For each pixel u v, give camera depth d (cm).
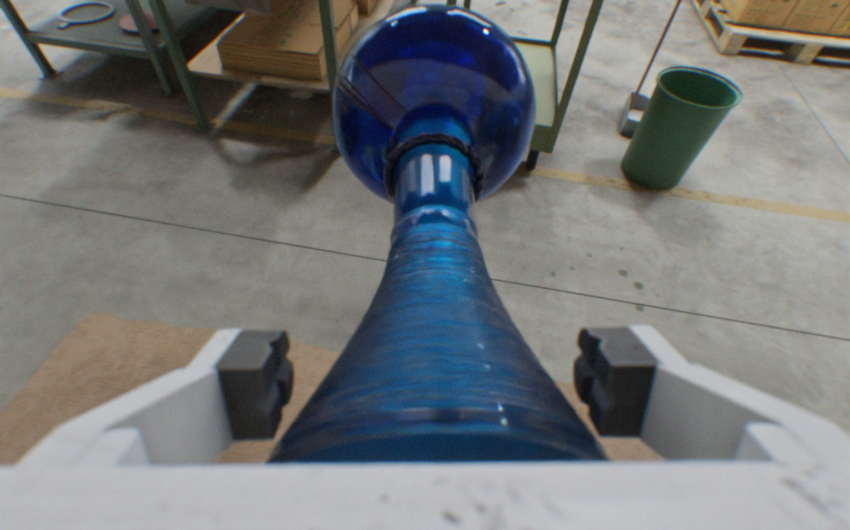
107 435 6.4
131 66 243.2
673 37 295.8
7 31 263.4
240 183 185.7
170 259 158.4
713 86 178.0
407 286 11.7
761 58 280.9
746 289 160.2
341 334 141.7
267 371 8.5
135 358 63.2
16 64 239.7
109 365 62.1
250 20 197.5
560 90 245.3
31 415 56.5
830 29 273.2
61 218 168.9
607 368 8.3
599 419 8.7
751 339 146.7
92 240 162.6
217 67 192.2
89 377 60.6
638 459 56.7
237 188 183.7
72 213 170.8
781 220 184.6
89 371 61.3
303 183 187.3
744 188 197.0
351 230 171.0
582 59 151.1
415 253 13.3
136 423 6.9
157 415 7.2
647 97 229.1
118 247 160.9
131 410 6.9
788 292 160.1
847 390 136.3
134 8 194.2
